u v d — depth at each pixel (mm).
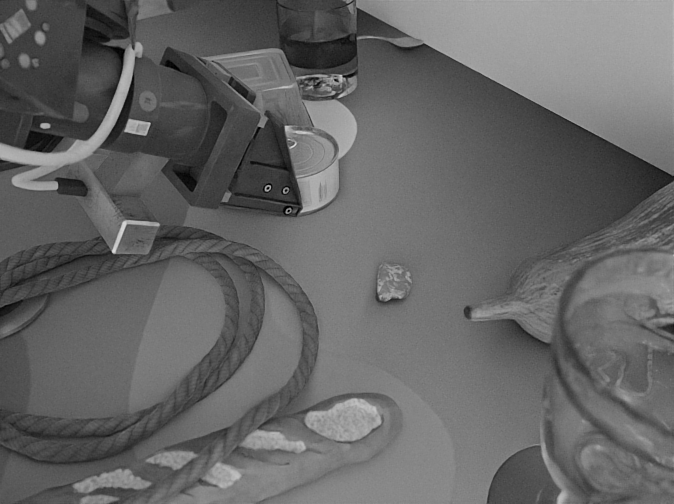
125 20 310
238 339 369
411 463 304
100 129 282
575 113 551
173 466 281
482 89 614
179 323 381
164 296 399
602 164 504
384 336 368
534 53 566
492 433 316
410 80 634
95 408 334
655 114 481
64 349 367
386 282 381
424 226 448
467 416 324
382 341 365
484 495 291
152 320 383
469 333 368
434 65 660
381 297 372
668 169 490
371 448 293
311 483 297
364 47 702
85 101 296
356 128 560
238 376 348
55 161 251
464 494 291
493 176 495
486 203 468
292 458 283
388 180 495
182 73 355
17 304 387
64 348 367
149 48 717
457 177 495
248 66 532
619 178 488
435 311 383
